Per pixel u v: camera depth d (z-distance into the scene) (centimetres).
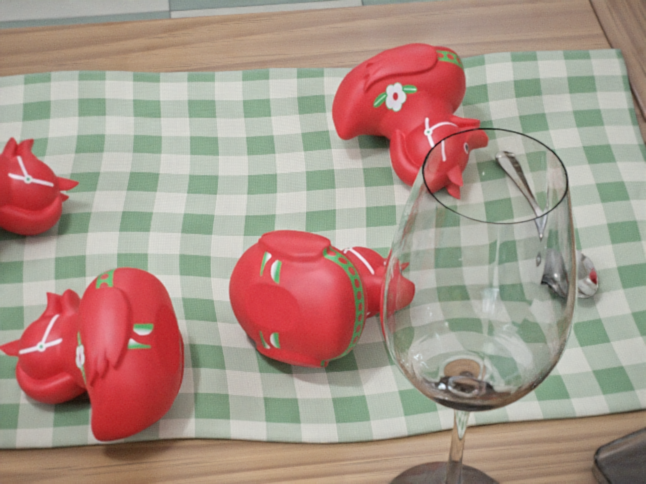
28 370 75.6
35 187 84.0
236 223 87.3
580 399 77.8
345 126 89.0
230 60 99.1
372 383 78.5
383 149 92.3
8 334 80.6
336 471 74.5
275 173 90.6
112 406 72.1
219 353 79.8
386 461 75.1
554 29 102.3
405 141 88.5
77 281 83.6
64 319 75.9
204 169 90.7
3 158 84.6
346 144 92.6
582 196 89.6
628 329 81.7
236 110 94.9
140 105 95.1
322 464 74.8
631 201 89.2
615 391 78.2
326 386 78.3
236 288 78.0
